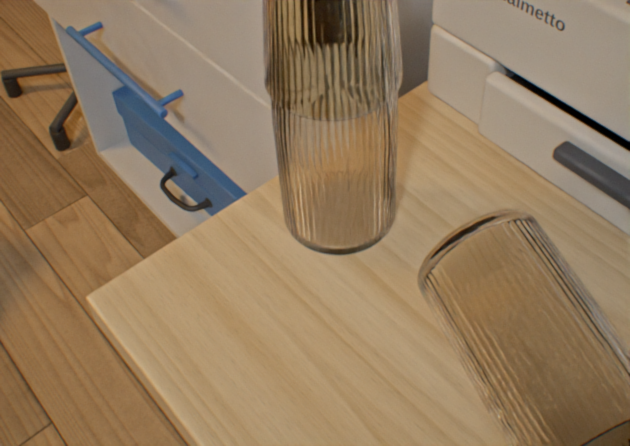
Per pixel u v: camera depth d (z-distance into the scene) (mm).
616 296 459
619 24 417
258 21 684
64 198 1555
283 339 448
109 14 994
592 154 463
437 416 410
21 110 1762
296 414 414
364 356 437
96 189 1569
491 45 508
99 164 1622
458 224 505
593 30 433
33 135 1698
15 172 1615
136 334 455
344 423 409
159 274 486
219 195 1290
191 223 1375
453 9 521
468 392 419
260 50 709
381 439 402
